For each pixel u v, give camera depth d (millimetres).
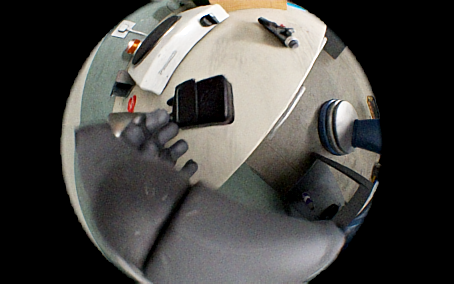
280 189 882
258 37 85
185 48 110
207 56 121
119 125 98
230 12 75
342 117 362
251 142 119
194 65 132
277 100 100
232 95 117
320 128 632
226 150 133
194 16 57
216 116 104
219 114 103
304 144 777
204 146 144
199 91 108
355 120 258
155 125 77
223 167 138
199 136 145
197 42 122
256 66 100
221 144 134
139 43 117
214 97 102
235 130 125
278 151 892
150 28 108
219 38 107
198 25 78
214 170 143
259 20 60
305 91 680
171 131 102
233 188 526
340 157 571
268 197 666
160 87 141
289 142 839
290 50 73
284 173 890
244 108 116
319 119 632
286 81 90
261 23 65
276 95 99
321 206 571
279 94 98
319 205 584
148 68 101
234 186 548
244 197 509
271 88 100
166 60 109
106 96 188
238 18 79
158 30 76
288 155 857
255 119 114
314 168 616
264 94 105
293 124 799
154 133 93
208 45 117
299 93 163
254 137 117
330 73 433
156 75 119
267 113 107
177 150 114
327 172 553
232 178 610
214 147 138
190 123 116
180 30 73
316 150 724
